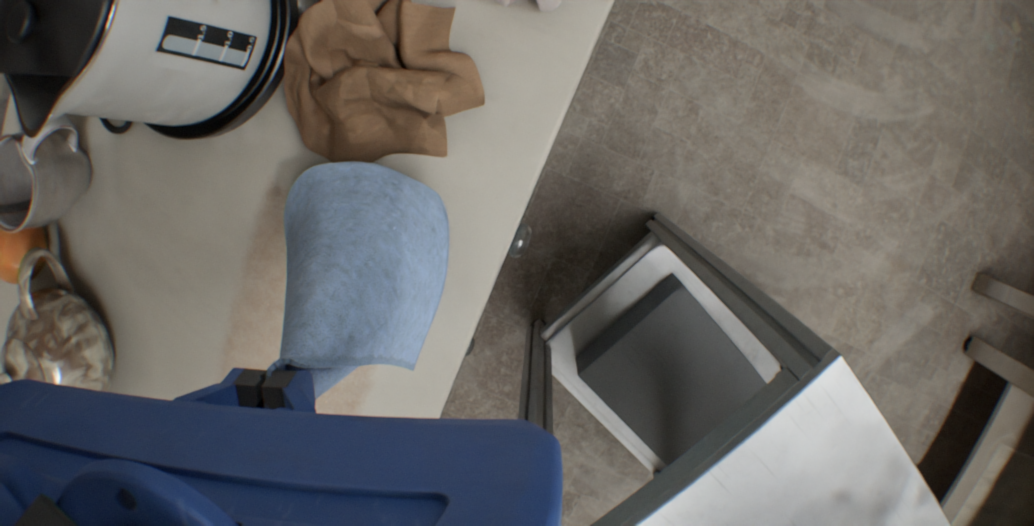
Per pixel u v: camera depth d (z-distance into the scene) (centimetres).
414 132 46.0
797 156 135.8
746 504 50.3
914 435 149.7
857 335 144.0
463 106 45.7
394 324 31.6
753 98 133.5
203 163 48.7
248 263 50.3
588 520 154.8
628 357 119.4
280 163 48.6
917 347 144.5
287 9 43.9
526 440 16.4
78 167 44.8
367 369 51.9
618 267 127.4
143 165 48.7
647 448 134.1
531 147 48.1
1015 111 131.0
